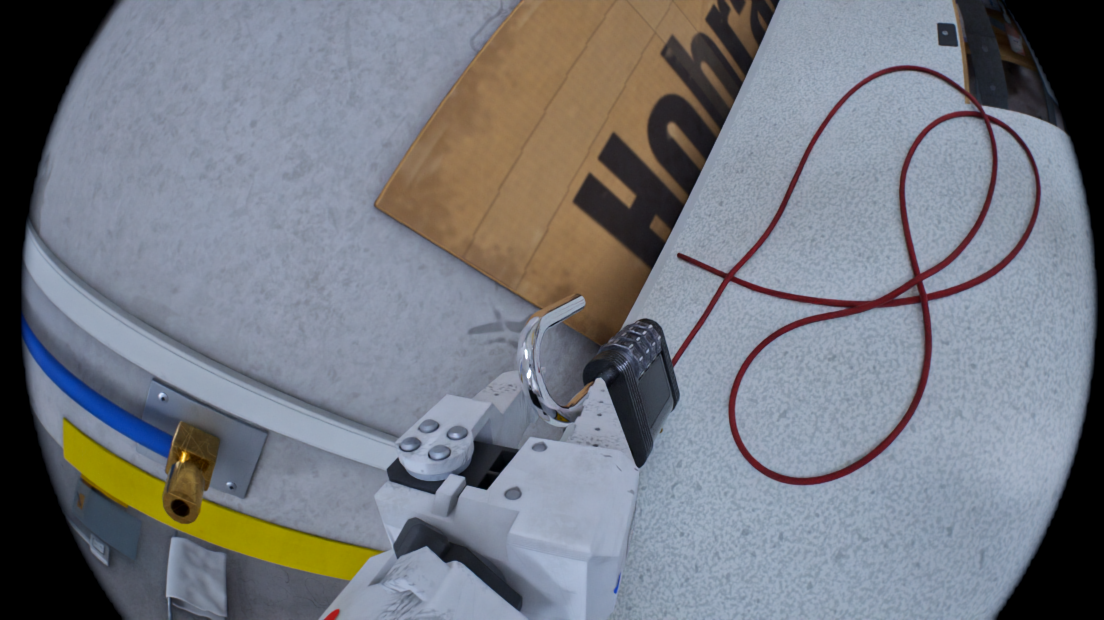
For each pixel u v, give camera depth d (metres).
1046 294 0.122
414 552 0.069
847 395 0.198
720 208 0.324
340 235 0.257
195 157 0.194
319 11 0.212
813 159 0.276
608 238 0.357
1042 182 0.132
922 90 0.221
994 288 0.152
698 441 0.251
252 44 0.195
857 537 0.160
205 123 0.192
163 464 0.204
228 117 0.200
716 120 0.401
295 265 0.245
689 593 0.205
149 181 0.179
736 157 0.334
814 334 0.227
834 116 0.275
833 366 0.210
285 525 0.266
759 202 0.298
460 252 0.293
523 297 0.327
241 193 0.216
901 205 0.209
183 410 0.212
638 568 0.235
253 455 0.243
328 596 1.276
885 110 0.242
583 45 0.307
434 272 0.298
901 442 0.165
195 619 0.729
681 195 0.393
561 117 0.311
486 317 0.328
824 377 0.212
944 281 0.177
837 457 0.187
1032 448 0.105
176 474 0.168
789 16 0.360
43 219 0.121
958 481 0.134
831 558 0.164
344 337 0.272
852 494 0.172
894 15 0.257
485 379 0.338
